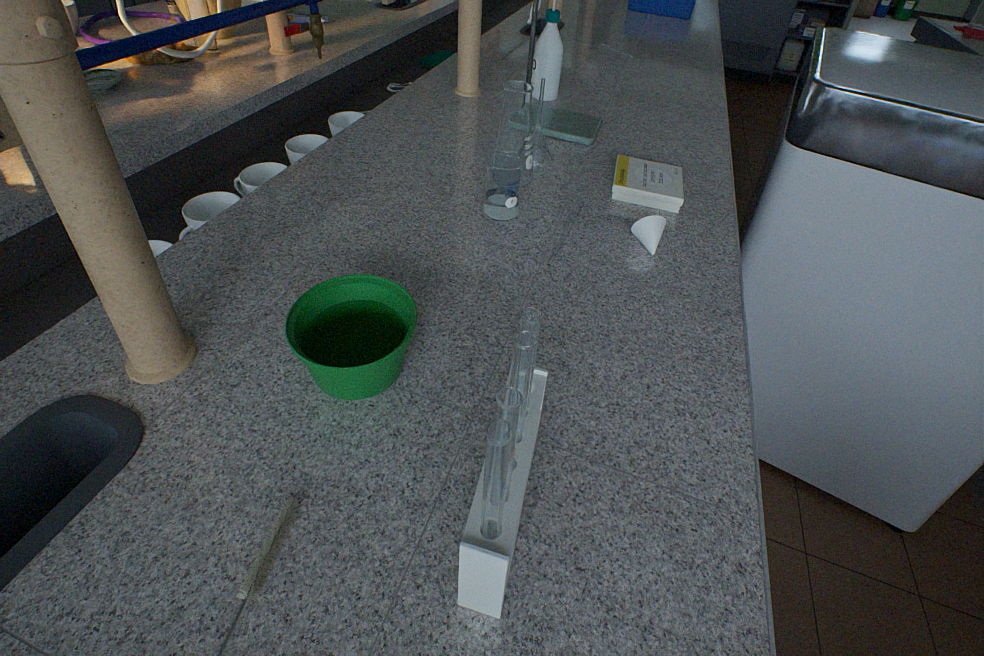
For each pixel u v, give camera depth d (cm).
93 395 50.0
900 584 137.6
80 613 36.5
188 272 65.5
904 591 136.2
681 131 115.9
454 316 63.3
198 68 121.2
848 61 123.9
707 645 38.2
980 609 134.3
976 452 125.8
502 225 79.9
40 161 39.0
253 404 51.1
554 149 103.0
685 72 151.7
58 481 49.7
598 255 75.9
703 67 157.4
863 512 152.8
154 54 118.9
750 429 53.8
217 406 50.6
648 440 51.7
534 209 84.4
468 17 112.4
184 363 53.6
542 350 60.1
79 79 38.4
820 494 156.2
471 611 38.7
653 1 209.0
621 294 69.3
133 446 46.3
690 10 206.9
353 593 39.0
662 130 115.4
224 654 35.4
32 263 76.7
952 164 102.4
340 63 138.4
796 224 122.8
